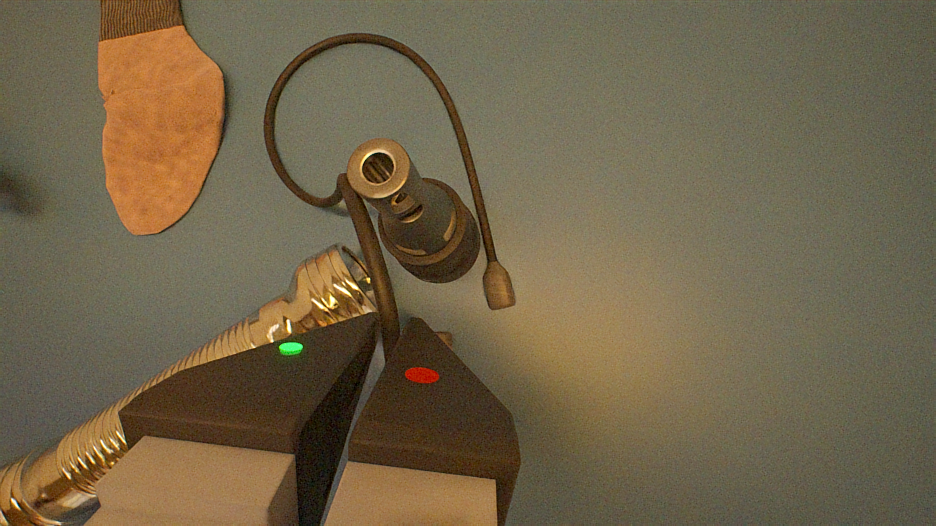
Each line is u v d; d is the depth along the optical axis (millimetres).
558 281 215
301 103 247
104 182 252
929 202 203
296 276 179
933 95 211
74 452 171
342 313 174
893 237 202
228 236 238
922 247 200
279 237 235
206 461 54
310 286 173
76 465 170
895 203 204
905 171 206
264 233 236
